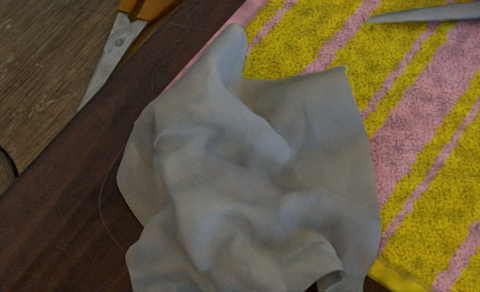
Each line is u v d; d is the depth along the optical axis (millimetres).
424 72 490
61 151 475
